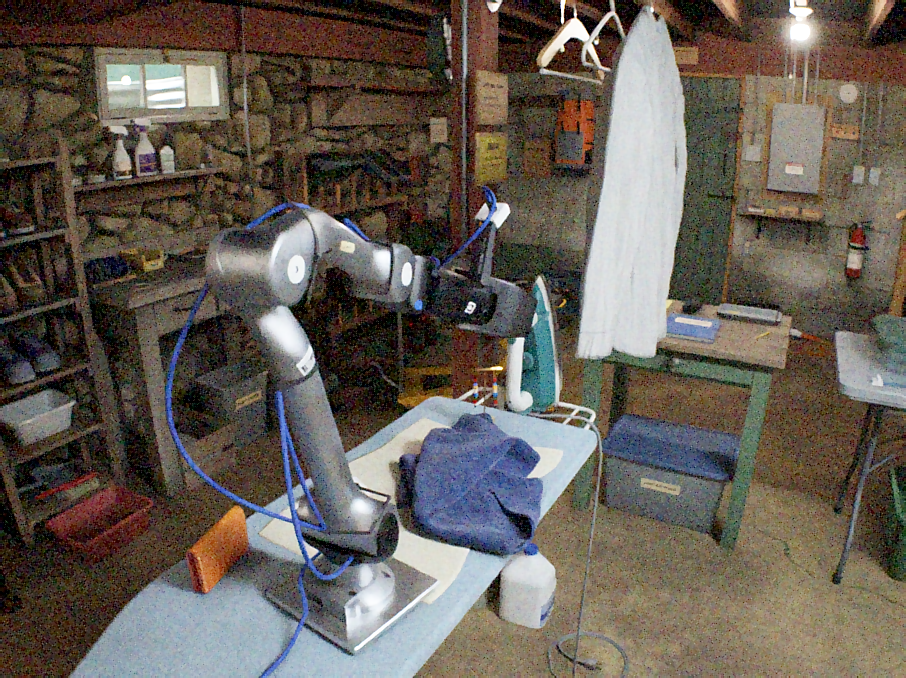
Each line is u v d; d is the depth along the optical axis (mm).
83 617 1868
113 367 2639
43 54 2265
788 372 3833
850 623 1783
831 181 4083
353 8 3570
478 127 1577
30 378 2135
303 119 3611
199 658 683
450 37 1589
